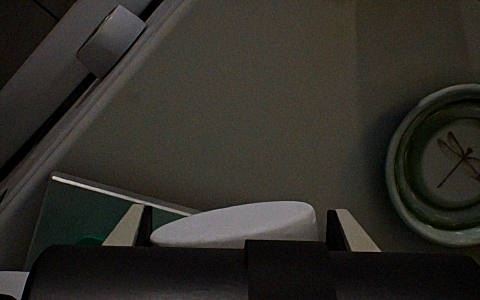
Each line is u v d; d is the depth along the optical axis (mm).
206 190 573
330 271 112
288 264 114
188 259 117
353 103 574
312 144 576
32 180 562
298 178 579
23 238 566
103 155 562
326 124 574
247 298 110
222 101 565
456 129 576
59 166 560
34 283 111
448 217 583
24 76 766
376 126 578
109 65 606
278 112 570
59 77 748
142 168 566
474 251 601
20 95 769
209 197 574
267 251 117
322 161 578
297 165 577
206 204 575
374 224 590
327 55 567
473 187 584
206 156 570
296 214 245
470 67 578
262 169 575
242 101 566
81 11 739
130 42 604
